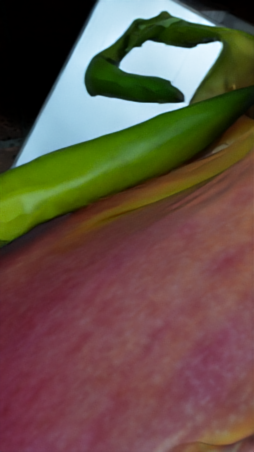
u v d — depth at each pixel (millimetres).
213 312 80
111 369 79
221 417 76
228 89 105
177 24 113
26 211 93
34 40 1326
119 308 81
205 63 518
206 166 98
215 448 75
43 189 93
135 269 83
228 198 86
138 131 97
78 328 81
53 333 82
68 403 78
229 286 81
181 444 76
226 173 90
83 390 79
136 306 81
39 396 79
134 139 96
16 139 1352
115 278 83
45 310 84
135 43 114
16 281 89
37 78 1332
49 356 81
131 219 90
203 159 100
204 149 101
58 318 83
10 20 1325
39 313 84
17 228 93
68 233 92
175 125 97
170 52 518
